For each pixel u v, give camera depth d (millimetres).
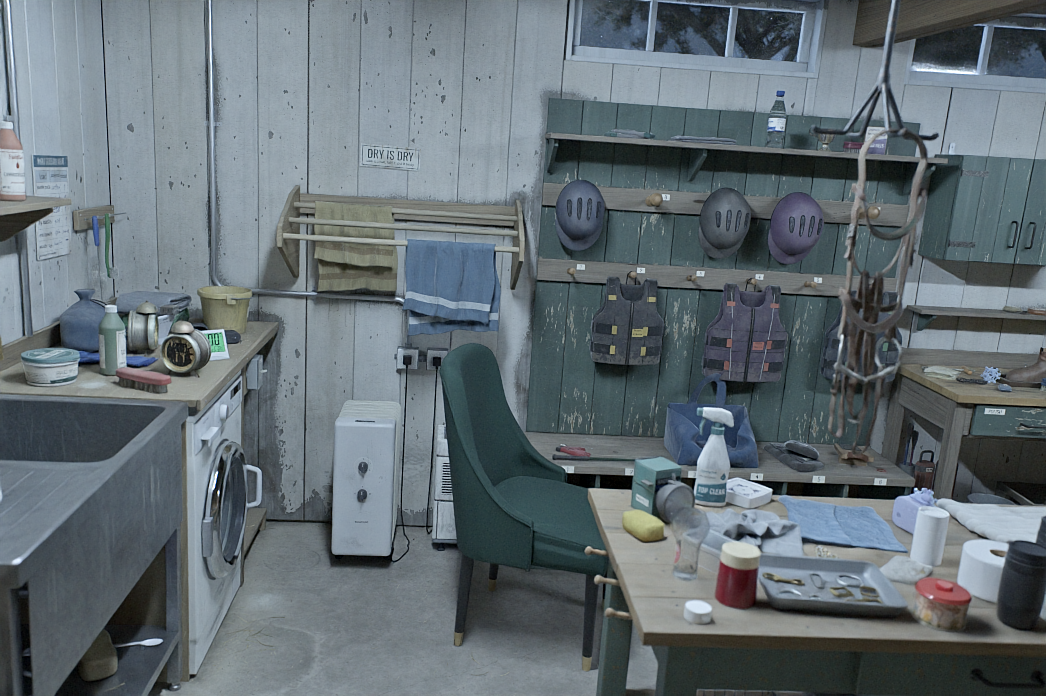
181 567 2778
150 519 2388
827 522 2317
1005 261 3790
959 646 1800
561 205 3658
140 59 3582
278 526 4027
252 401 3924
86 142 3437
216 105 3640
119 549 2169
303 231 3776
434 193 3780
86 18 3396
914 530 2296
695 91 3764
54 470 2096
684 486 2241
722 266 3923
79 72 3352
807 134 3821
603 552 2272
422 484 4067
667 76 3743
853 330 1896
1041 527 2009
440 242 3449
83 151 3414
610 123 3750
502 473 3409
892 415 4098
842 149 3847
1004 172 3704
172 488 2569
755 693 2584
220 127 3659
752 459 3737
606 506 2348
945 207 3787
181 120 3643
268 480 4010
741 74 3763
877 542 2232
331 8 3589
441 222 3809
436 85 3683
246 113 3655
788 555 2046
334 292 3843
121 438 2624
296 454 3992
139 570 2323
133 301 3469
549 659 3119
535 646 3194
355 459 3533
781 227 3734
